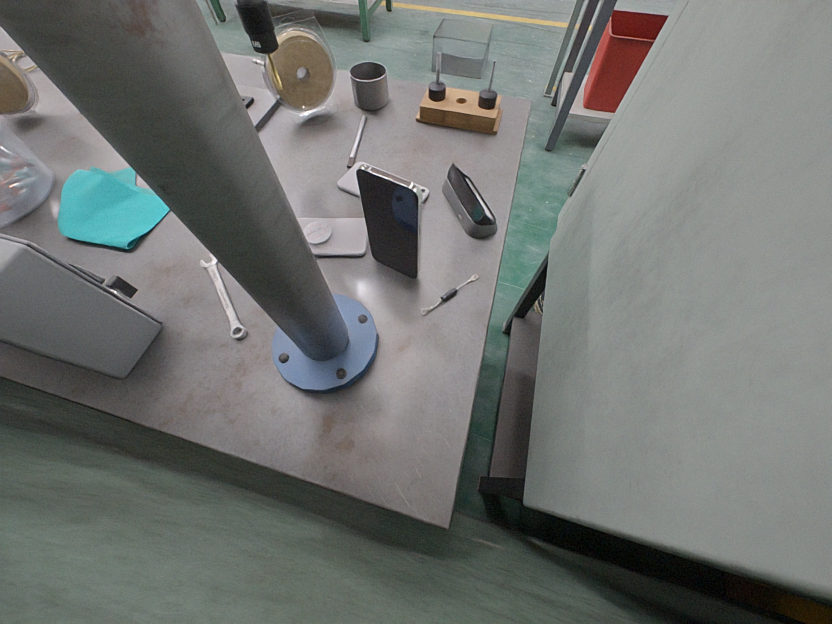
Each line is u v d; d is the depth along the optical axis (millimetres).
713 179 293
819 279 185
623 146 520
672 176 359
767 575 175
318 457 310
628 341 364
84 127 564
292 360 341
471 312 386
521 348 1106
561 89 1834
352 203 474
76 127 564
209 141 125
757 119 259
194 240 441
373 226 359
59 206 472
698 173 316
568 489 416
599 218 545
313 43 500
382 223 345
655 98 450
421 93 613
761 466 190
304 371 335
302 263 213
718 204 278
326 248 424
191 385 344
